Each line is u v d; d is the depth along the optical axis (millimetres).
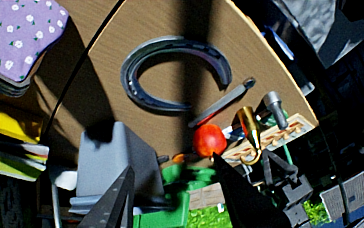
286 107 392
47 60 181
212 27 192
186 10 170
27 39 96
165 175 591
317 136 1404
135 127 347
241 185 100
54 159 419
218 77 267
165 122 350
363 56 1506
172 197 782
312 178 4013
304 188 195
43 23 110
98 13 154
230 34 204
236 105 343
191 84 270
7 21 82
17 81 89
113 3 149
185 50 207
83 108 270
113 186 119
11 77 85
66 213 1734
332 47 463
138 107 295
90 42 197
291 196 196
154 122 343
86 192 254
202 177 648
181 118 348
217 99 315
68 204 2349
